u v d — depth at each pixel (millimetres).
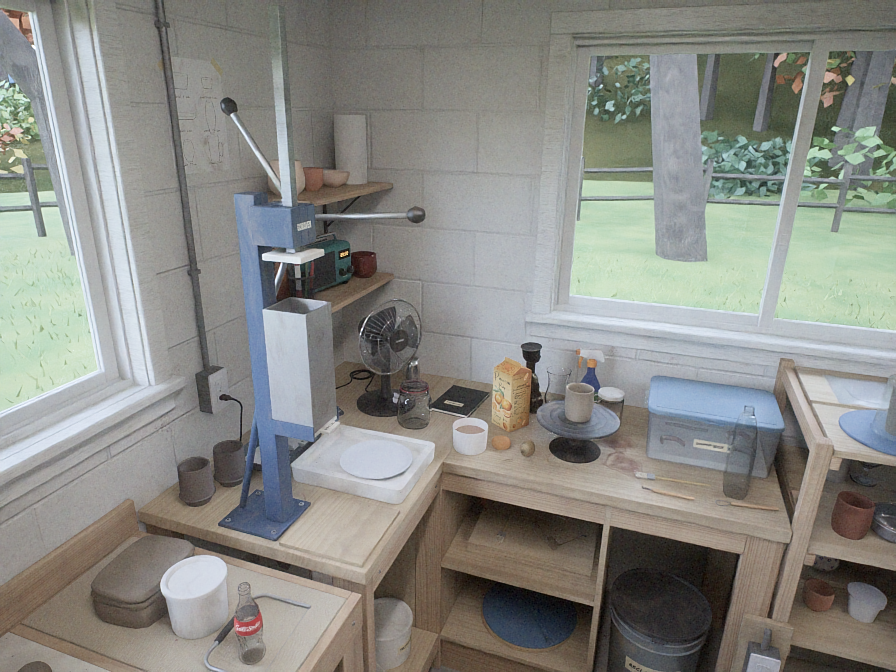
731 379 2063
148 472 1613
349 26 2122
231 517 1551
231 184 1774
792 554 1564
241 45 1738
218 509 1598
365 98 2185
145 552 1370
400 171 2227
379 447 1835
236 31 1712
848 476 1861
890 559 1510
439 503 1903
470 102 2065
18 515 1283
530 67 1966
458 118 2096
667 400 1846
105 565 1453
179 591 1230
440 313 2355
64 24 1298
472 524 2161
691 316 2122
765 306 2001
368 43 2119
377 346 2111
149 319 1526
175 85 1530
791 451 1997
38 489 1319
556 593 1859
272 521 1538
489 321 2296
